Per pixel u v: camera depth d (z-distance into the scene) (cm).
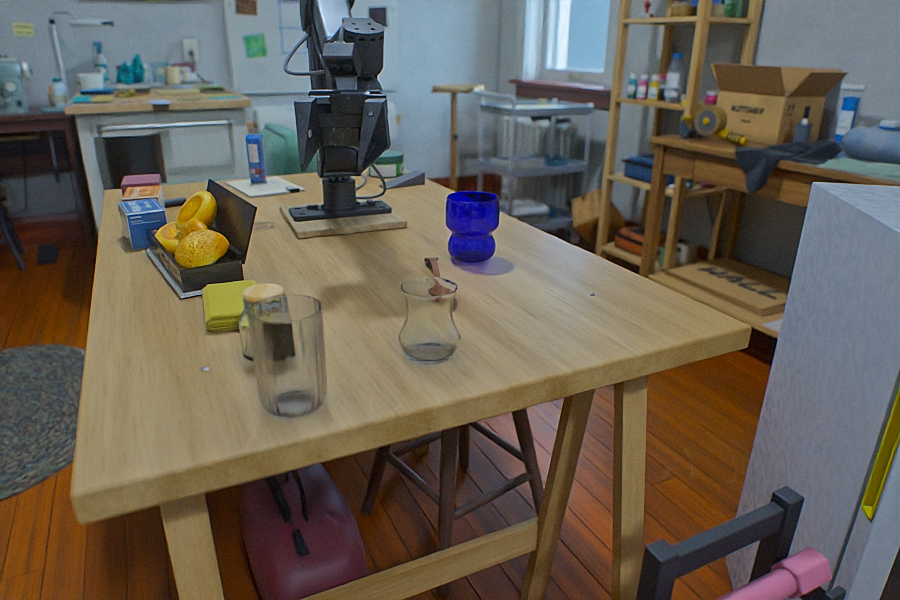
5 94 297.1
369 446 58.6
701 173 227.6
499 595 130.5
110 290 87.5
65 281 299.3
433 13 409.1
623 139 340.6
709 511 154.6
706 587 132.5
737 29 265.8
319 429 56.5
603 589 132.1
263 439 54.9
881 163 185.0
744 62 258.3
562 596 130.3
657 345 72.9
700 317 80.6
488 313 81.2
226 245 88.4
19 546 140.8
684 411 197.3
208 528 66.1
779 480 110.0
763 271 259.8
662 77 288.1
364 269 96.5
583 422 104.5
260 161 148.4
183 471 51.2
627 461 91.4
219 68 365.1
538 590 126.1
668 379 216.3
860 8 219.1
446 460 126.0
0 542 141.8
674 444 180.8
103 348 70.9
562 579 134.6
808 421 99.9
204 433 55.7
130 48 342.0
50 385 207.2
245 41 363.3
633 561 96.4
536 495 144.4
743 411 197.4
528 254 104.1
